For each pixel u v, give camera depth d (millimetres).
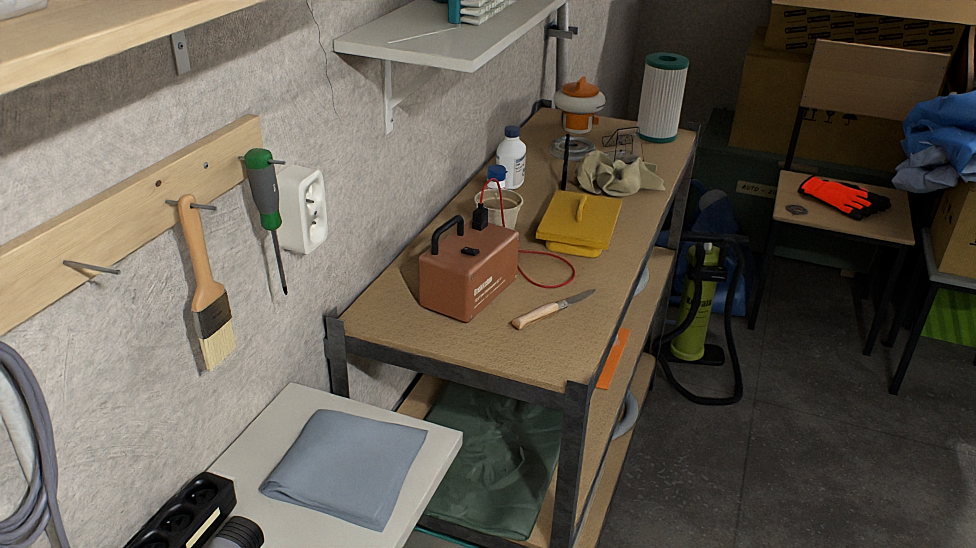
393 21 1240
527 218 1635
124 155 821
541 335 1291
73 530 869
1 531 720
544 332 1299
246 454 1100
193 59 886
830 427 2393
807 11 2810
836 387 2554
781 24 2871
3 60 486
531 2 1375
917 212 3204
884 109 2646
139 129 833
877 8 2596
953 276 2292
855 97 2659
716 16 3297
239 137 964
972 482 2223
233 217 1016
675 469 2223
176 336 961
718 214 3024
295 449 1091
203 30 892
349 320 1309
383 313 1329
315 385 1326
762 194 3097
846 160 2967
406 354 1263
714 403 2445
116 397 887
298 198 1074
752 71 2932
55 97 729
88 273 786
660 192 1760
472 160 1814
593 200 1603
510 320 1324
